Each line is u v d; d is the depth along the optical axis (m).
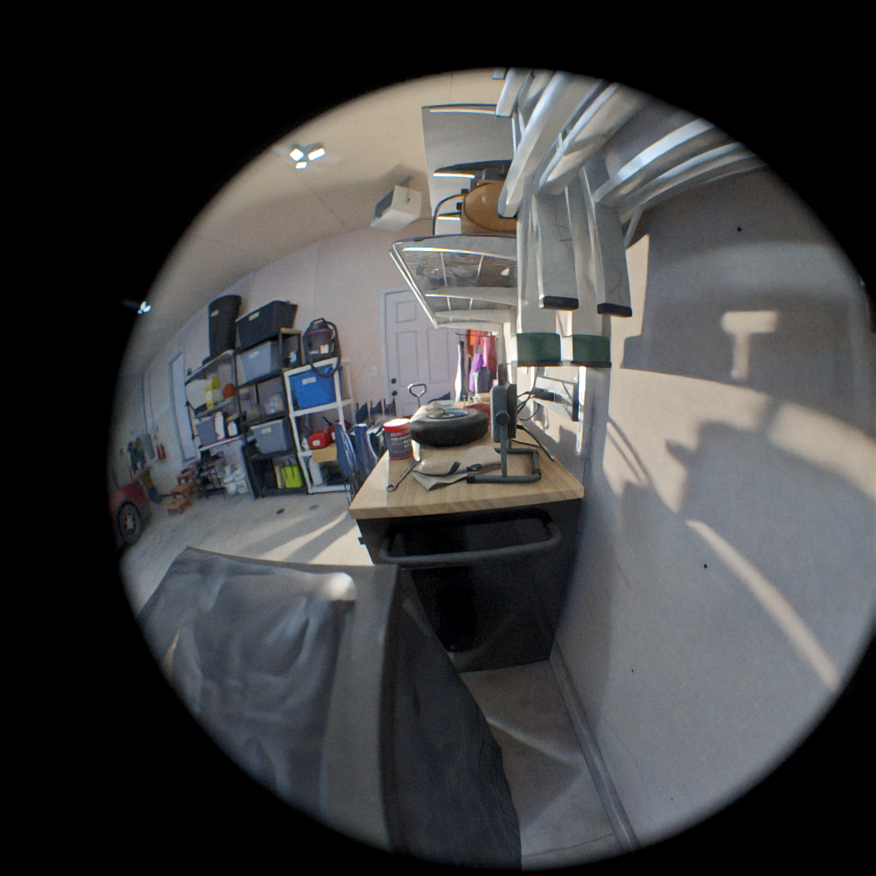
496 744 0.514
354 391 2.513
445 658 0.266
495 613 0.621
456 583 0.550
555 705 0.728
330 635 0.141
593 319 0.391
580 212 0.269
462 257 0.479
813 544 0.100
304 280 1.756
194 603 0.082
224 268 0.793
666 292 0.260
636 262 0.294
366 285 2.040
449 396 2.559
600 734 0.458
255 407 2.179
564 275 0.266
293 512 2.015
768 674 0.100
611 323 0.422
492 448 0.663
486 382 1.606
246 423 1.841
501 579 0.568
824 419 0.088
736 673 0.151
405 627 0.204
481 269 0.579
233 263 0.855
